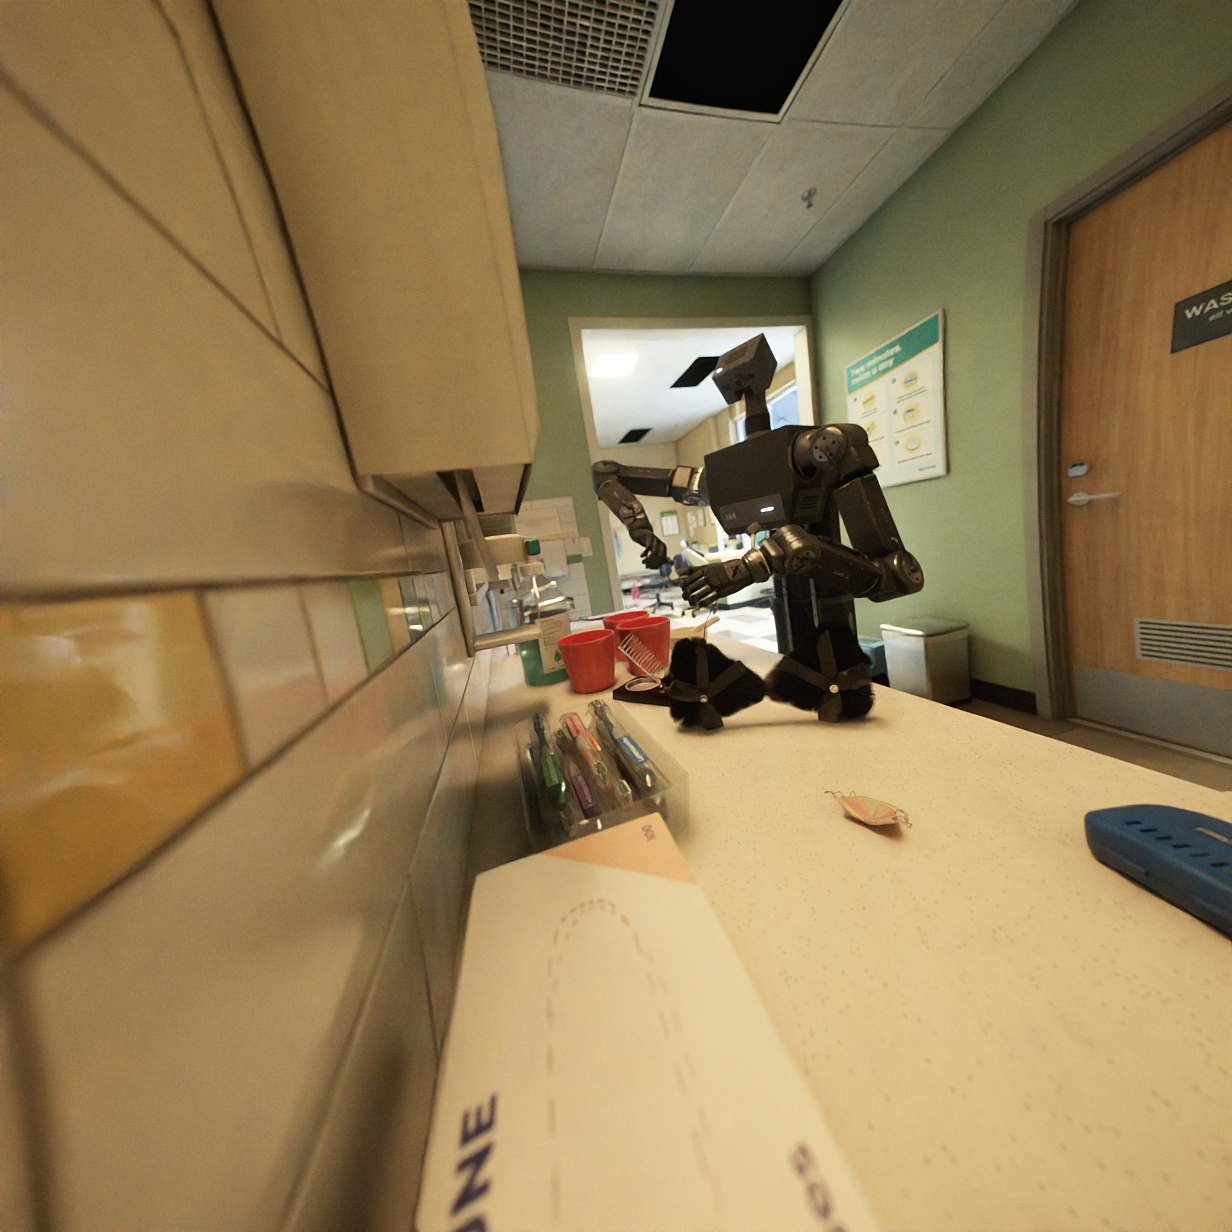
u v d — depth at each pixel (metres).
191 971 0.094
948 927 0.263
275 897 0.120
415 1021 0.207
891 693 0.578
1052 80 1.851
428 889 0.251
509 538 0.637
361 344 0.245
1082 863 0.299
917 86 1.898
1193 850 0.270
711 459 1.175
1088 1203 0.175
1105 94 1.735
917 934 0.261
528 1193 0.132
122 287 0.113
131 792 0.086
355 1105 0.150
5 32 0.108
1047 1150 0.185
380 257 0.246
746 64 1.665
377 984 0.172
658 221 2.267
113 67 0.139
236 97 0.226
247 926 0.109
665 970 0.179
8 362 0.083
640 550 10.833
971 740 0.447
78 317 0.099
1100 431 1.862
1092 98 1.762
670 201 2.160
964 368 2.192
